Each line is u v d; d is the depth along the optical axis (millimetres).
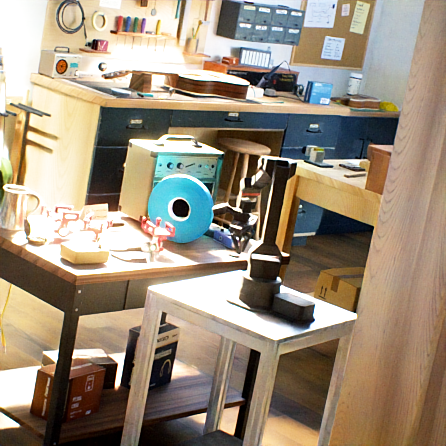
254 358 4645
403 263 2223
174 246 4402
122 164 6647
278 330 3634
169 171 4600
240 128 7216
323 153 5843
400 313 2231
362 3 8600
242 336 3617
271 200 3791
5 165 6407
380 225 2255
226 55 7830
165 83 7075
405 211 2216
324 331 3767
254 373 4658
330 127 7792
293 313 3743
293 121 7527
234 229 4092
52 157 6730
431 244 2180
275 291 3819
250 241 4674
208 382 4789
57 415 4002
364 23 8677
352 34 8621
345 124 8167
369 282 2277
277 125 7435
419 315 2203
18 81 6765
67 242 4199
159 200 4460
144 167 4563
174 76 6968
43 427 4111
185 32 7458
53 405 3997
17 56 6714
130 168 4629
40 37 6785
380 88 8809
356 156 8345
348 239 8439
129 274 4019
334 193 5639
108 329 5764
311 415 5177
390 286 2244
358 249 8209
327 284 5826
